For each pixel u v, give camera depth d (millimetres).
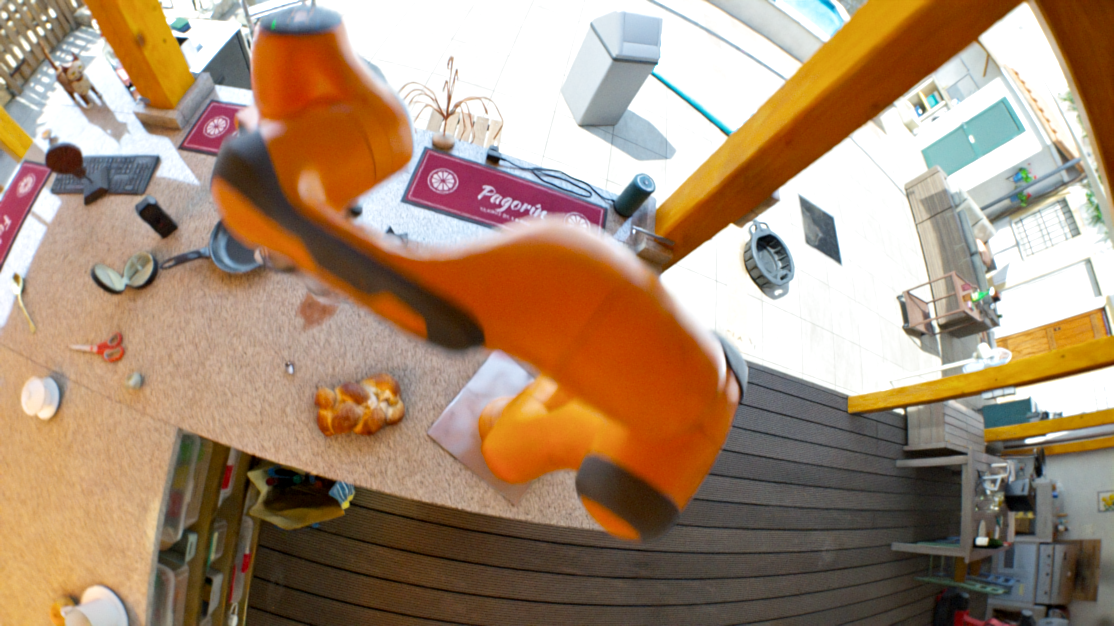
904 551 2573
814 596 2170
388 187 1059
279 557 1443
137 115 824
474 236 1095
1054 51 305
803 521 2288
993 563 3165
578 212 1213
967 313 2652
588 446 480
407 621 1530
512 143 2362
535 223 261
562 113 2557
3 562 441
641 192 1128
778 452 2356
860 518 2470
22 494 523
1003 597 2817
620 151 2610
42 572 493
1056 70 2951
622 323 240
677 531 2015
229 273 869
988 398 1621
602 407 266
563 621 1722
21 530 495
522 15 2781
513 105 2455
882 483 2646
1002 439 2651
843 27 527
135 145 843
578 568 1817
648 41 1974
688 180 1067
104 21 516
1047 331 3508
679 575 1949
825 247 3113
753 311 2589
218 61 1159
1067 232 3194
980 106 4033
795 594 2155
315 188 249
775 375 2511
